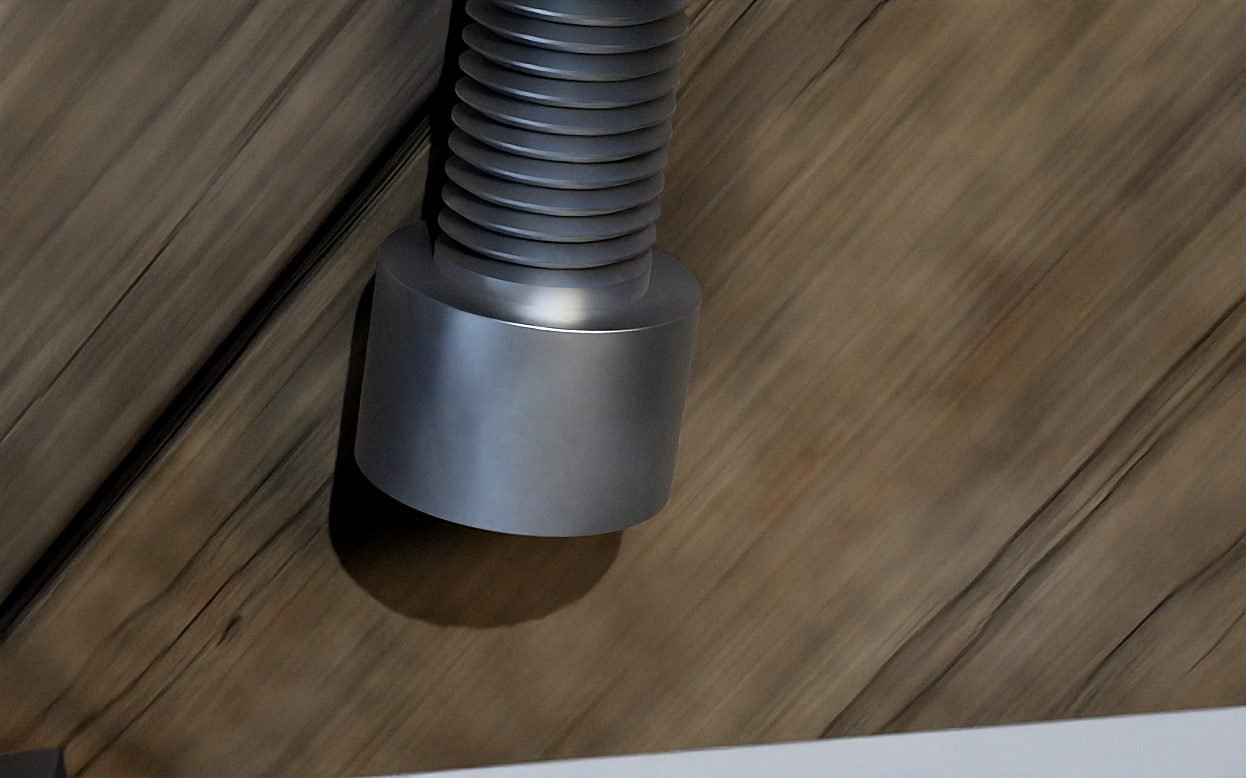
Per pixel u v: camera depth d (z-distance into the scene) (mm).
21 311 330
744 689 359
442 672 354
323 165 325
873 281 337
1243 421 349
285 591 348
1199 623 361
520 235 306
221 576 346
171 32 318
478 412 306
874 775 75
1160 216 337
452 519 310
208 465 340
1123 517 353
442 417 308
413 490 312
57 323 331
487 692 356
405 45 320
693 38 323
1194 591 359
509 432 306
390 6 318
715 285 336
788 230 334
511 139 303
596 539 348
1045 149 332
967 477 349
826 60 325
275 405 337
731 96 326
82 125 321
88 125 321
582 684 357
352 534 345
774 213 333
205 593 347
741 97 326
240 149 324
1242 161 335
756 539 350
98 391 335
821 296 338
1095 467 350
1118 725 78
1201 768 73
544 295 307
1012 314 341
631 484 313
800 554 352
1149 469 351
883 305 339
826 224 334
